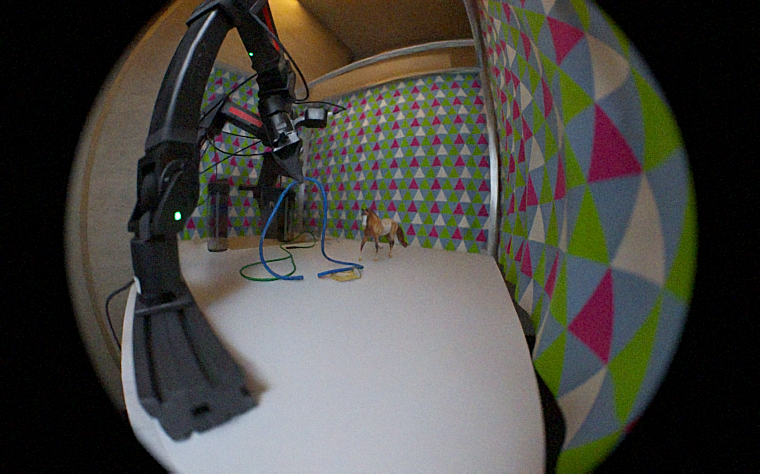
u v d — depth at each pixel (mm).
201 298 206
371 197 1062
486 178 777
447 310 268
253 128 414
